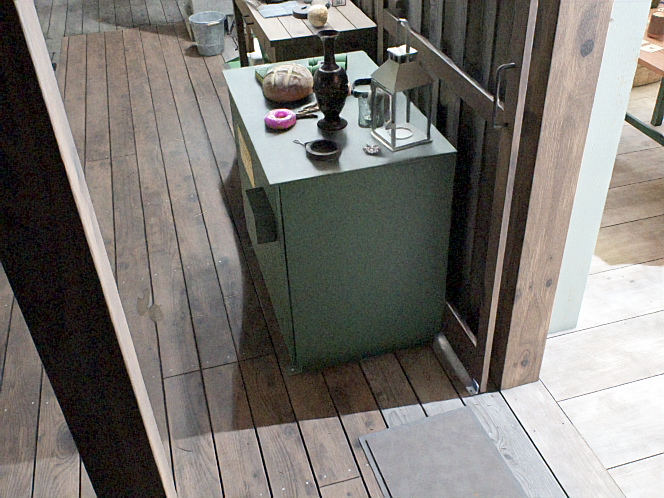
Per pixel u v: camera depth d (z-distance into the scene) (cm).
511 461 213.2
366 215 211.9
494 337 232.1
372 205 210.4
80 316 74.9
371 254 221.3
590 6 161.6
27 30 57.7
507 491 204.3
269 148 212.5
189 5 550.1
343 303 230.0
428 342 256.3
